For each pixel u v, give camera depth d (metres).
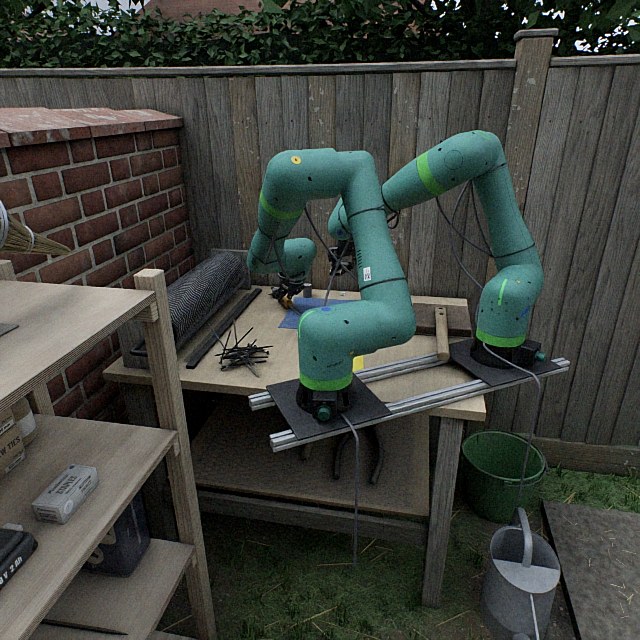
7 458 0.995
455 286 1.996
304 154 1.200
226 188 2.016
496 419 2.201
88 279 1.493
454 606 1.647
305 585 1.720
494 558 1.655
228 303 1.965
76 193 1.420
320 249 2.040
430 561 1.556
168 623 1.605
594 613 1.577
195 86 1.877
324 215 1.979
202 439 1.920
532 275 1.415
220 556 1.831
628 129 1.656
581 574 1.702
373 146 1.834
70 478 0.927
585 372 2.028
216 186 2.017
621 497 2.084
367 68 1.729
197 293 1.642
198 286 1.695
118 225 1.622
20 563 0.797
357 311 1.170
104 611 1.113
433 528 1.498
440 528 1.493
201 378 1.442
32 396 1.168
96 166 1.490
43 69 1.965
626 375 2.004
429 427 2.180
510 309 1.337
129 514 1.157
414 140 1.801
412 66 1.699
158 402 1.098
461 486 2.144
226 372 1.472
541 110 1.679
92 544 0.844
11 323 0.843
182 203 2.043
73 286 1.005
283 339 1.668
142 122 1.669
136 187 1.706
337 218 1.564
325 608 1.643
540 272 1.478
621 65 1.589
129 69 1.895
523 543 1.630
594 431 2.129
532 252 1.466
